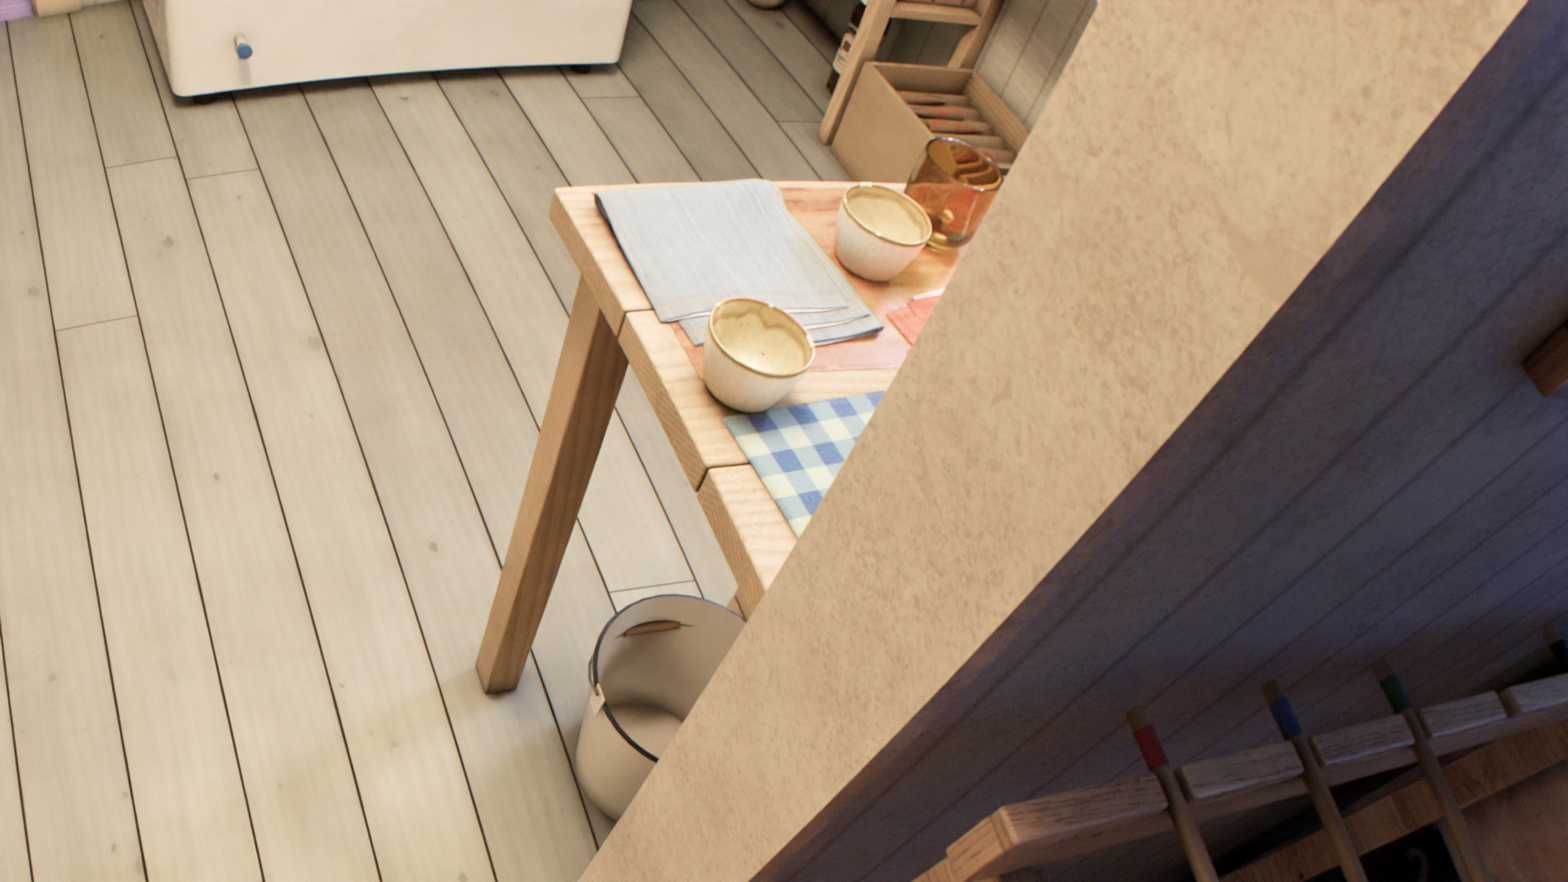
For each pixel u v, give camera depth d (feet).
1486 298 0.862
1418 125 0.605
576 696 5.241
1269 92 0.741
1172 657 1.795
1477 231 0.762
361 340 6.084
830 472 2.490
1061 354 1.167
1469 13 0.516
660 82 7.022
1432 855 4.048
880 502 1.657
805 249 2.729
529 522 4.124
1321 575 1.547
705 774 2.566
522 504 4.152
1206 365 0.947
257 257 6.371
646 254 2.734
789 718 2.124
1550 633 1.759
